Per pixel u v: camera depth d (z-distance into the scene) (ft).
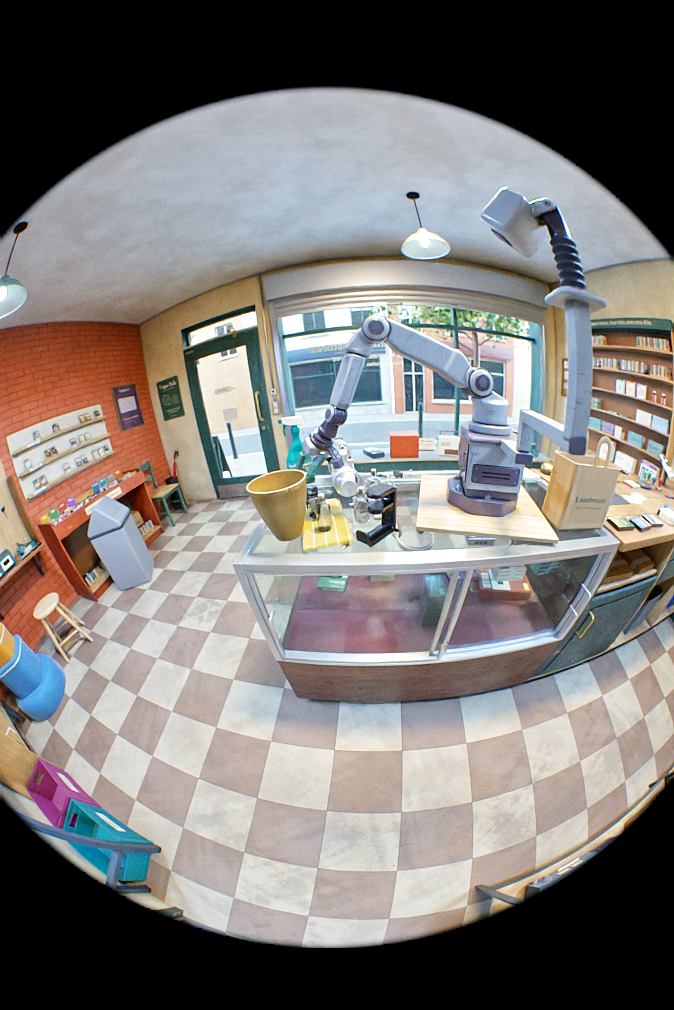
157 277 4.540
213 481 11.213
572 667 2.763
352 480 2.585
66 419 5.212
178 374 8.779
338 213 3.388
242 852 1.142
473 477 1.939
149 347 8.107
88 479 6.529
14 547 3.474
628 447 3.960
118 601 5.672
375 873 0.864
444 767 2.175
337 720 3.136
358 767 2.425
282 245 4.827
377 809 1.807
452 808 1.570
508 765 1.852
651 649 1.900
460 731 2.607
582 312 0.371
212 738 2.814
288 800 2.001
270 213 3.110
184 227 2.714
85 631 4.532
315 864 1.065
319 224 3.884
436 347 1.614
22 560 3.264
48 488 4.817
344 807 1.887
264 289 6.893
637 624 2.314
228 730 2.976
